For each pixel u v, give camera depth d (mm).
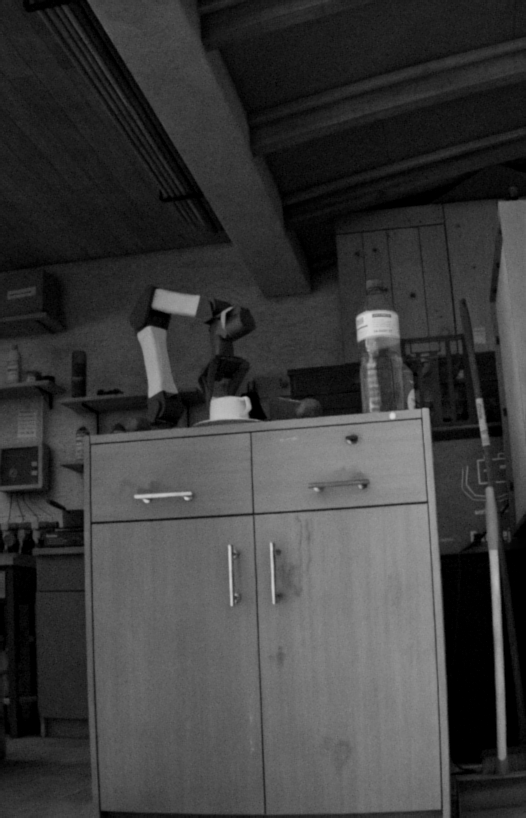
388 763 1928
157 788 2010
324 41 3006
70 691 4026
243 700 2019
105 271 5045
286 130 3333
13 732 3984
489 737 2798
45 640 4098
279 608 2048
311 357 4716
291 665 2016
